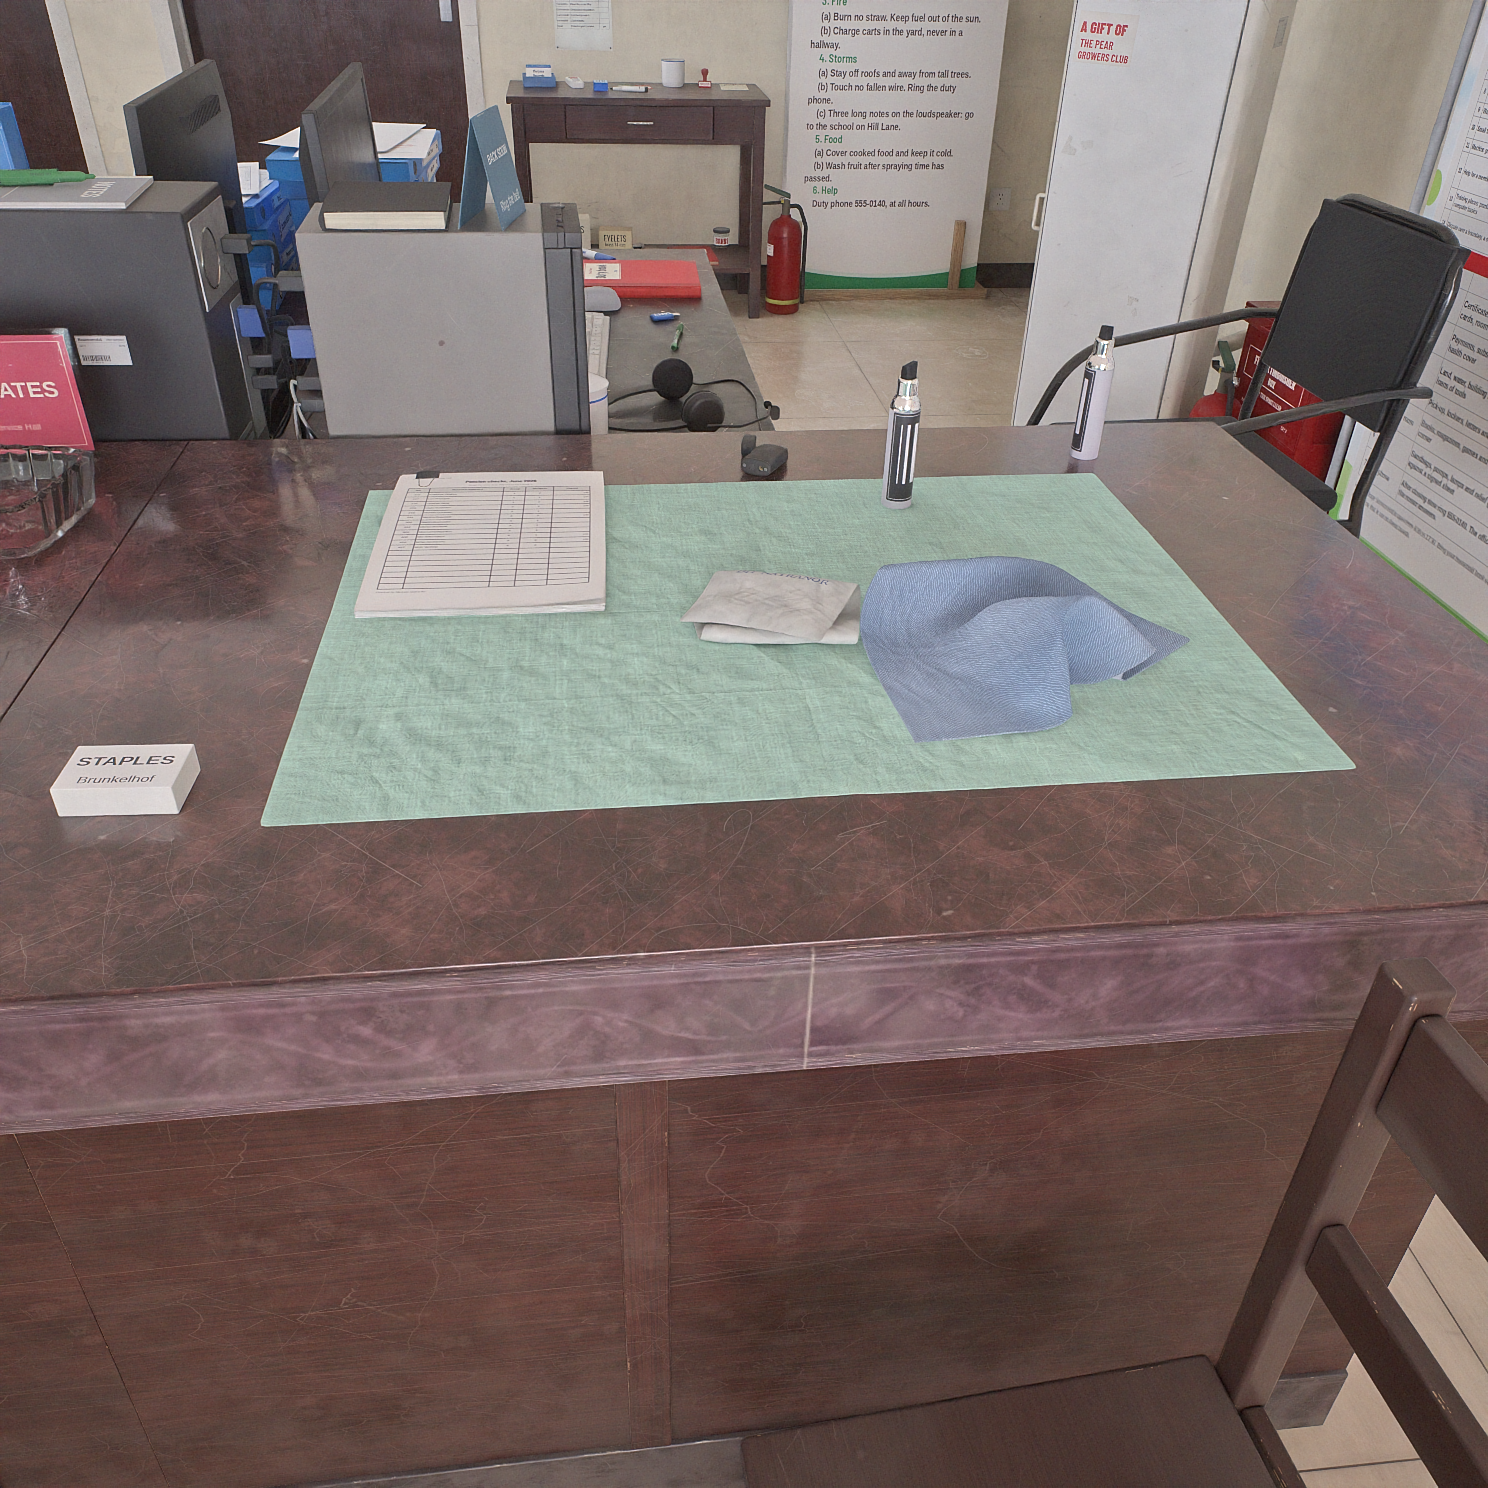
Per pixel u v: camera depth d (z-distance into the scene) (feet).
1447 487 8.555
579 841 2.665
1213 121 9.567
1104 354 4.366
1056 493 4.290
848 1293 3.753
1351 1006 2.700
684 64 15.232
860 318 16.141
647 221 16.536
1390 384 7.628
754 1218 3.498
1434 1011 2.382
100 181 4.390
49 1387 3.526
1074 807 2.809
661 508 4.107
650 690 3.168
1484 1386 4.655
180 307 4.285
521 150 14.632
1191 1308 4.022
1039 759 2.957
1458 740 3.075
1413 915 2.559
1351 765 2.968
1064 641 3.138
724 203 16.527
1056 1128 3.436
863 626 3.382
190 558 3.725
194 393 4.447
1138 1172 3.591
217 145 6.069
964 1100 3.325
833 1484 2.921
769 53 15.631
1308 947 2.581
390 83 15.780
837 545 3.905
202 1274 3.340
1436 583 8.715
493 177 4.279
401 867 2.581
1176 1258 3.855
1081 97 9.980
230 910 2.462
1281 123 11.332
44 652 3.257
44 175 4.273
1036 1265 3.788
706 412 5.580
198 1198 3.174
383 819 2.707
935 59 15.514
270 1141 3.092
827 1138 3.344
